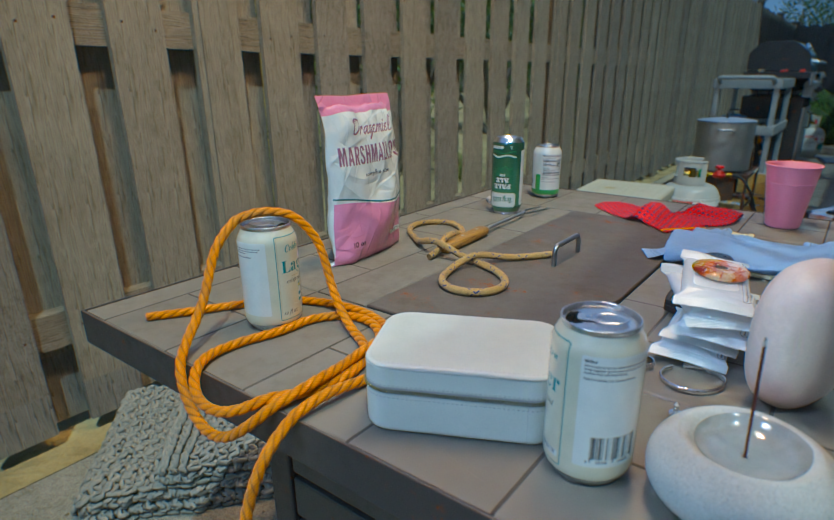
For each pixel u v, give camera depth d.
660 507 0.386
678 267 0.662
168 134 1.498
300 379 0.548
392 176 0.913
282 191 1.838
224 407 0.507
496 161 1.165
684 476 0.350
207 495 1.228
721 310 0.536
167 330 0.653
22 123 1.233
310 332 0.648
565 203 1.295
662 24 4.602
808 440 0.369
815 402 0.509
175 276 1.594
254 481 0.460
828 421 0.481
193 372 0.547
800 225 1.105
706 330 0.557
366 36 2.000
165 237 1.548
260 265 0.617
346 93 1.977
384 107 0.901
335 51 1.900
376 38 2.042
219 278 0.820
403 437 0.461
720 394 0.522
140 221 1.497
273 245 0.614
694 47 5.526
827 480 0.336
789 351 0.458
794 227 1.076
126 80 1.387
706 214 1.154
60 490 1.289
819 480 0.334
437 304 0.722
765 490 0.328
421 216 1.177
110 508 1.172
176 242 1.576
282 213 0.641
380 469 0.432
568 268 0.856
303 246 0.972
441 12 2.308
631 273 0.834
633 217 1.139
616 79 4.059
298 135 1.845
